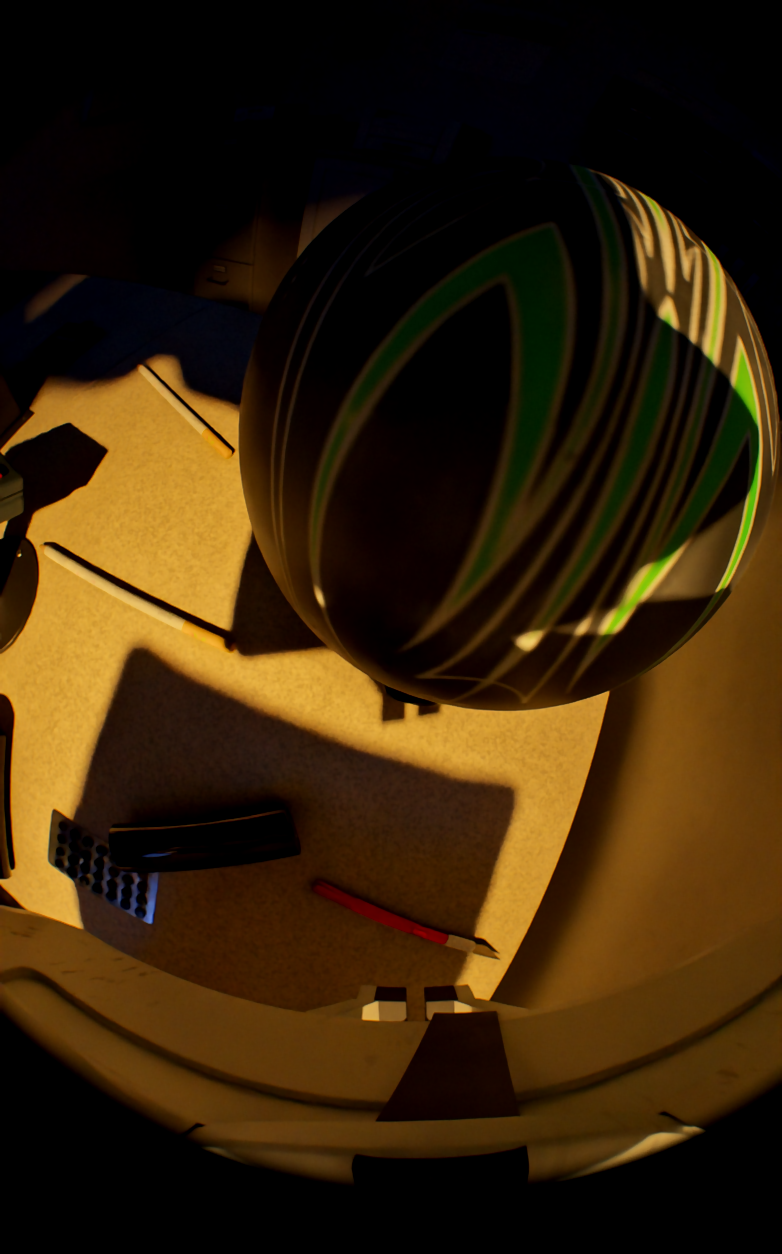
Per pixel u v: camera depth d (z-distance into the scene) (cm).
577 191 6.0
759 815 12.9
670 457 6.8
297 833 18.8
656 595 8.4
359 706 23.3
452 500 7.5
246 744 20.2
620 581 8.0
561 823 23.4
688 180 58.8
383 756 22.4
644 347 6.1
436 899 19.0
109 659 19.0
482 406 6.7
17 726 14.0
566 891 22.3
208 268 110.0
